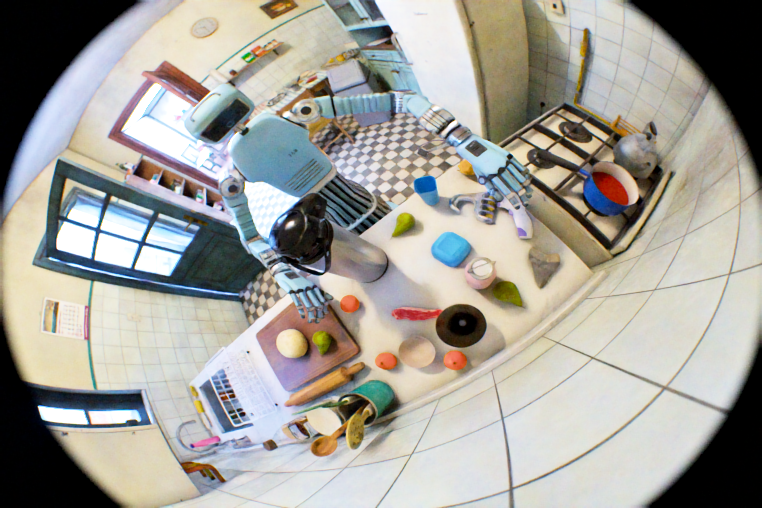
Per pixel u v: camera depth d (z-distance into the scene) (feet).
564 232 1.989
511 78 2.782
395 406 1.816
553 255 1.572
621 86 1.316
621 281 0.954
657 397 0.173
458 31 1.679
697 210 0.385
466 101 3.417
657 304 0.457
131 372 2.243
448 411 1.146
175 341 3.895
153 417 1.942
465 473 0.428
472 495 0.291
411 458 0.717
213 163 11.039
